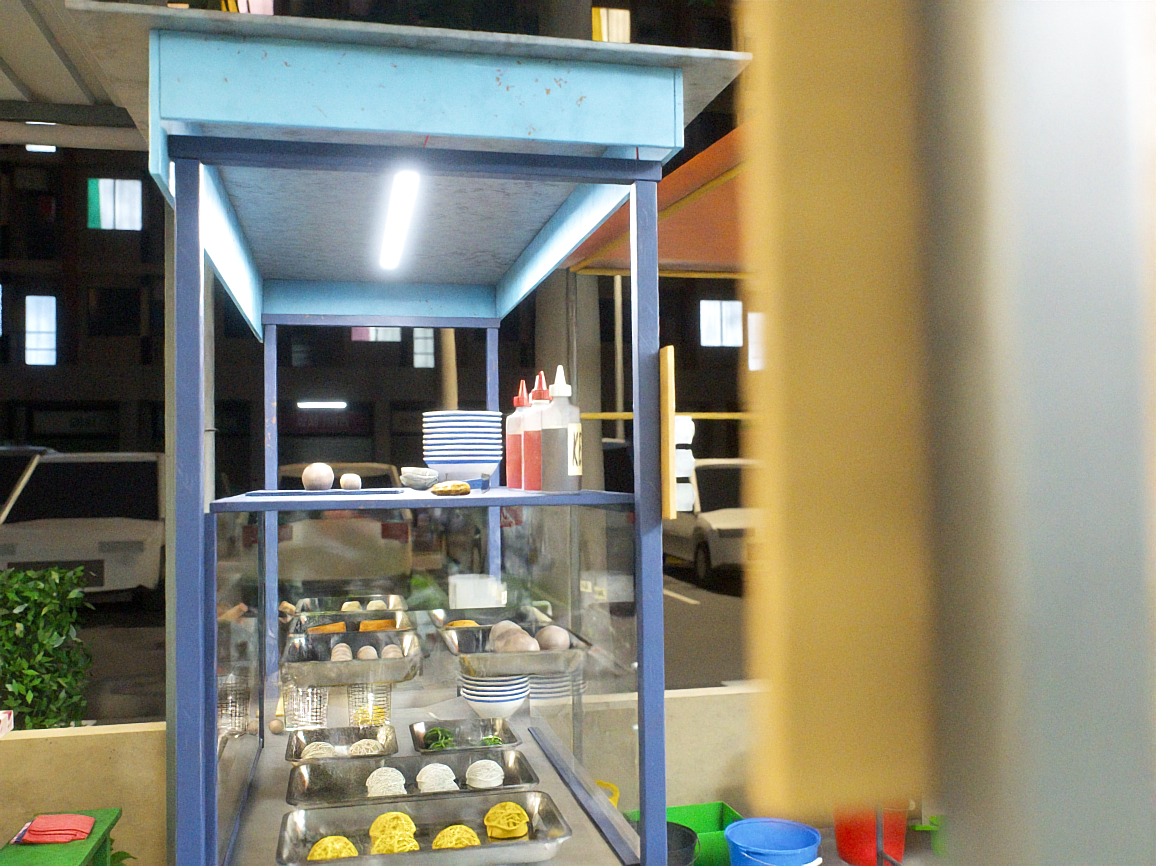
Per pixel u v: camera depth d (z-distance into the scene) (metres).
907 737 0.217
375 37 1.313
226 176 1.921
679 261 3.829
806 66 0.216
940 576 0.212
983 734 0.198
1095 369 0.192
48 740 3.494
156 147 1.273
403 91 1.342
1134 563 0.193
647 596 1.458
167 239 3.519
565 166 1.451
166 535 3.490
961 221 0.204
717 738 4.007
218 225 1.879
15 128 3.615
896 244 0.219
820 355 0.215
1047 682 0.188
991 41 0.194
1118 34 0.195
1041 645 0.188
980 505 0.198
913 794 0.216
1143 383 0.194
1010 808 0.190
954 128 0.206
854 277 0.217
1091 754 0.189
